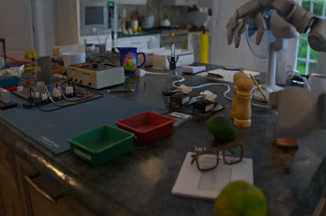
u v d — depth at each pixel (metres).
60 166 0.645
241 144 0.647
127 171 0.622
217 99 1.135
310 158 0.670
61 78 1.466
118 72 1.324
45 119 0.906
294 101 0.504
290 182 0.574
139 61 1.822
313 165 0.637
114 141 0.749
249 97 0.842
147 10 5.431
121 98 1.129
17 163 0.875
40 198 0.793
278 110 0.538
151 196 0.537
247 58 5.541
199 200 0.525
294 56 4.933
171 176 0.605
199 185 0.560
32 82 1.396
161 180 0.590
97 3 3.837
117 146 0.668
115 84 1.324
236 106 0.869
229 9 5.566
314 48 0.833
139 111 0.984
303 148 0.722
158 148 0.729
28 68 1.723
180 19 6.219
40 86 1.259
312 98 0.474
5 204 1.073
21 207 0.928
